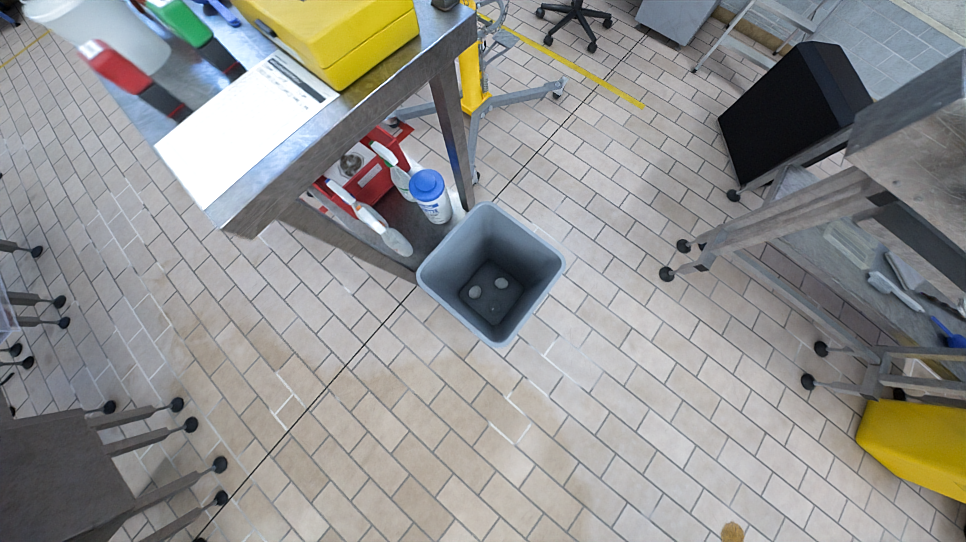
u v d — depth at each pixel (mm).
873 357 809
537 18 1598
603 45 1529
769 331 1065
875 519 849
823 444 937
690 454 944
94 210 1252
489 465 944
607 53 1510
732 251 921
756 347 1048
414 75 313
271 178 255
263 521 887
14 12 1850
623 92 1424
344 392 1015
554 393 1011
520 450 957
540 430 975
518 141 1332
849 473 902
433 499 914
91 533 540
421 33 309
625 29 1573
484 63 1141
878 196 458
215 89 290
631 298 1110
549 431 974
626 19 1600
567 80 1332
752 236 749
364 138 971
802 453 931
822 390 994
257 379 1027
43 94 1523
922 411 791
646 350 1051
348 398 1009
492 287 1122
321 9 238
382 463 946
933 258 501
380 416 991
